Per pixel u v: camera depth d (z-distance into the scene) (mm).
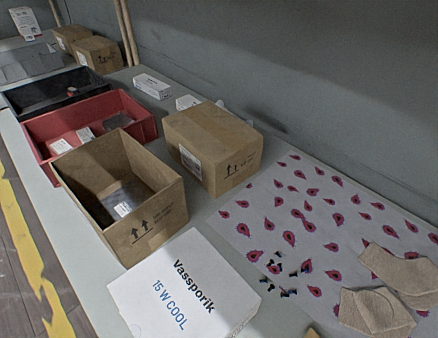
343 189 672
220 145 600
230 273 357
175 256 375
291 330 430
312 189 670
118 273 501
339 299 467
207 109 718
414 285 476
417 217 606
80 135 777
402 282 482
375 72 560
